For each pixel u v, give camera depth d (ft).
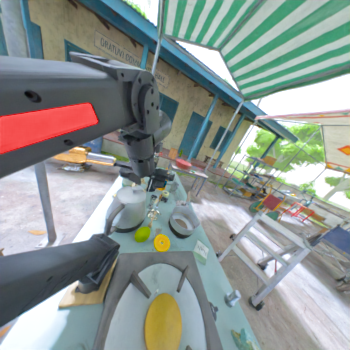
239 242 5.458
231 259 4.350
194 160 16.822
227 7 3.468
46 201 2.222
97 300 0.813
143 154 0.619
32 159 0.213
